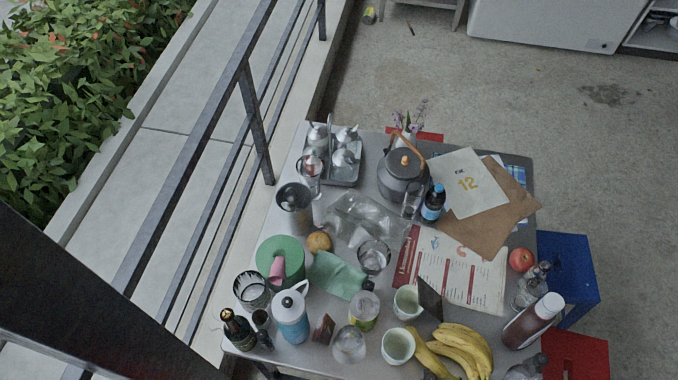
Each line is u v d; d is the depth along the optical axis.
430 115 2.505
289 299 0.886
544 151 2.360
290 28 1.826
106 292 0.586
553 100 2.573
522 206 1.286
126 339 0.658
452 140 2.402
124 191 2.216
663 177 2.265
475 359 0.975
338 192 1.318
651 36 2.720
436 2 2.777
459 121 2.480
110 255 2.019
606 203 2.176
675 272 1.973
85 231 2.089
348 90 2.617
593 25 2.600
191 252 1.254
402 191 1.227
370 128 2.449
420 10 3.060
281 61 2.766
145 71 2.632
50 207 2.138
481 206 1.282
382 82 2.656
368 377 1.028
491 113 2.515
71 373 0.836
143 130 2.444
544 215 2.137
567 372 1.736
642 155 2.346
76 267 0.518
